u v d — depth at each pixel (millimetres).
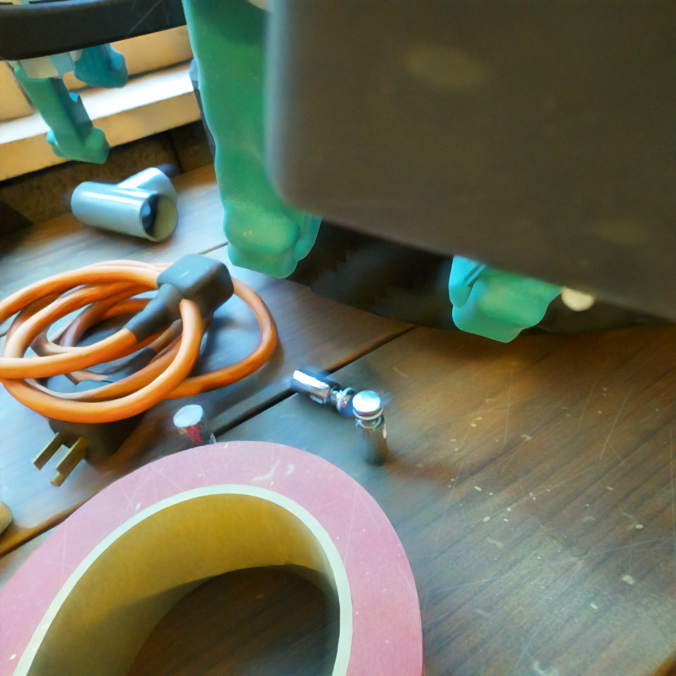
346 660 119
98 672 154
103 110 441
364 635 123
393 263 222
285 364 272
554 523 187
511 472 205
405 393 245
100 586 151
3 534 214
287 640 169
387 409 238
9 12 90
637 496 191
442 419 230
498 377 245
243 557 184
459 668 156
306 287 325
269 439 234
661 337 252
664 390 227
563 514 189
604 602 165
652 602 165
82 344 309
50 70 100
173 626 177
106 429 228
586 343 255
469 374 249
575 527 185
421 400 240
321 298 314
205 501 161
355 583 132
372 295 246
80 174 459
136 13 99
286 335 290
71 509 220
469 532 189
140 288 322
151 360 266
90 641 150
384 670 117
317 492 154
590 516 187
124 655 165
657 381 231
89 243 412
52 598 140
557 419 222
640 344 250
